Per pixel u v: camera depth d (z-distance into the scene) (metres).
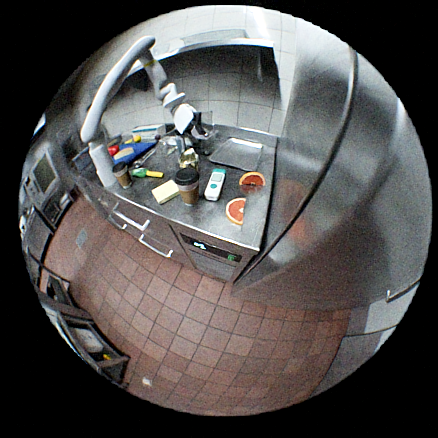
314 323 0.694
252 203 0.409
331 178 0.086
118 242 1.134
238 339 0.681
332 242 0.077
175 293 0.910
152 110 0.754
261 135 0.701
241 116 0.666
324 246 0.084
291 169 0.248
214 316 0.814
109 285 0.809
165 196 0.387
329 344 0.461
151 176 0.483
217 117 0.715
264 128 0.679
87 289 0.670
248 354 0.578
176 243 0.554
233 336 0.700
